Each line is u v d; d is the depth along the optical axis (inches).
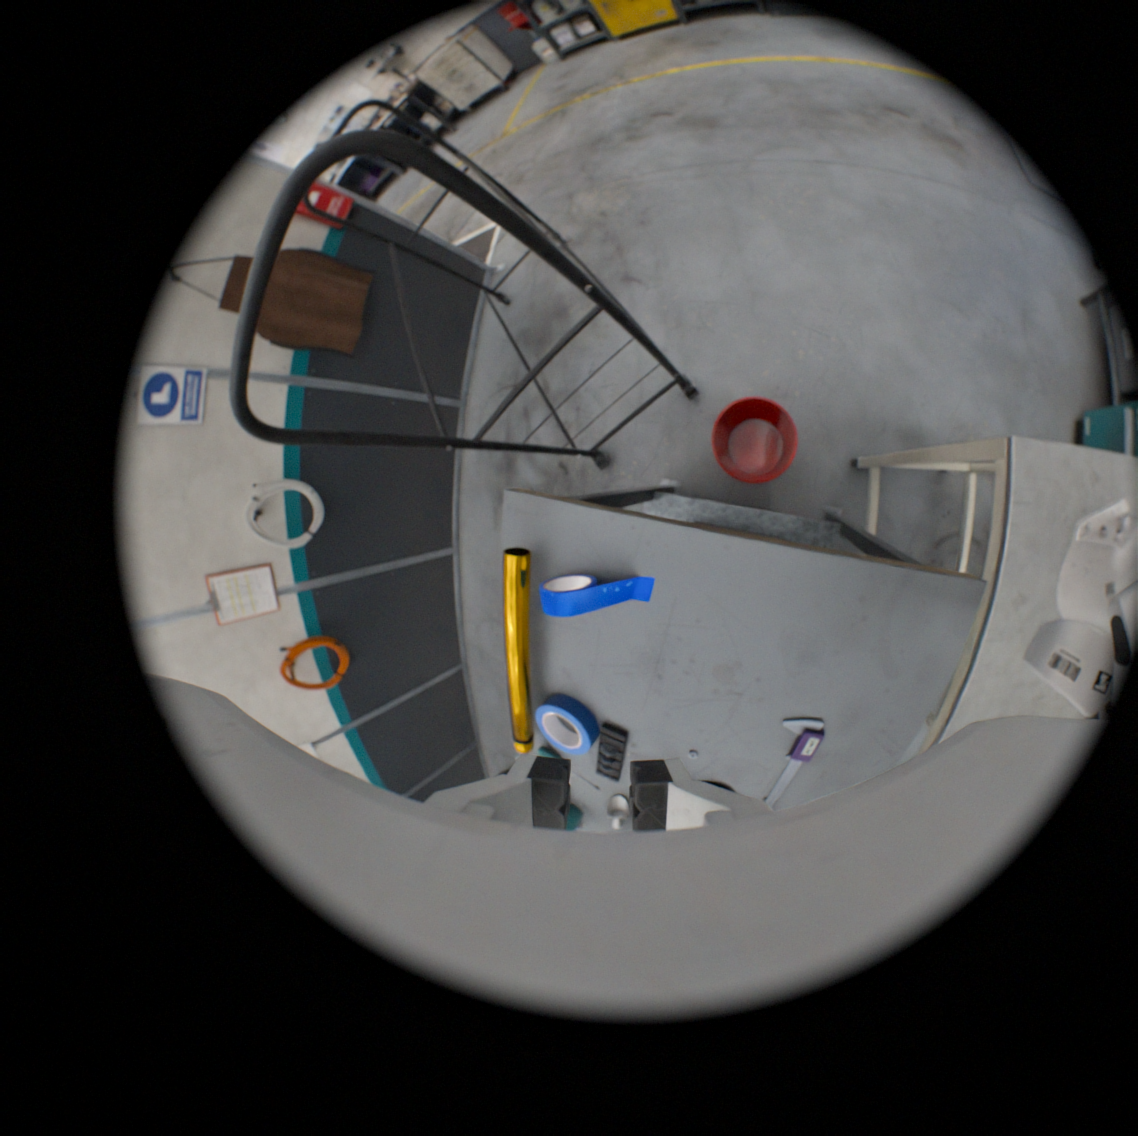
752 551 14.05
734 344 44.27
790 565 13.38
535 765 2.46
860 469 38.68
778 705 13.86
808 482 41.99
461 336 62.00
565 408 57.19
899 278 31.89
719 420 37.56
